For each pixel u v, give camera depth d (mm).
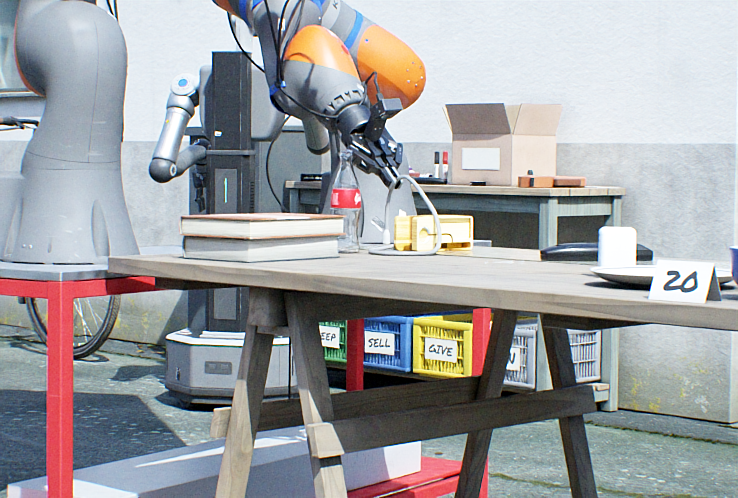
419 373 6263
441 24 6708
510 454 5192
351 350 3981
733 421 5854
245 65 5955
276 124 6081
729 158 5808
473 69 6599
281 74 3134
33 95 8594
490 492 4608
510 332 3022
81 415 5865
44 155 2852
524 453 5213
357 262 2648
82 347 7369
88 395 6348
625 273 2290
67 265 2806
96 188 2864
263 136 6050
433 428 2633
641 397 6094
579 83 6244
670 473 4909
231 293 5976
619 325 2144
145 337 8082
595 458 5142
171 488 3005
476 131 6156
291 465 3305
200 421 5765
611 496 4567
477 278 2326
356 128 3052
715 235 5857
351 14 3554
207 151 5969
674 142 5962
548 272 2470
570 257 2712
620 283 2191
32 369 7085
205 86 6085
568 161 6290
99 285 2735
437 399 2971
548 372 5818
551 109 6124
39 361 7361
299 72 3113
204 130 6097
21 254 2842
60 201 2843
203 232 2646
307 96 3114
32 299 7628
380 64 3564
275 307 2513
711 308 1936
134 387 6579
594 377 6094
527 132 6083
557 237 6337
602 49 6167
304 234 2688
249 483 3194
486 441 3068
